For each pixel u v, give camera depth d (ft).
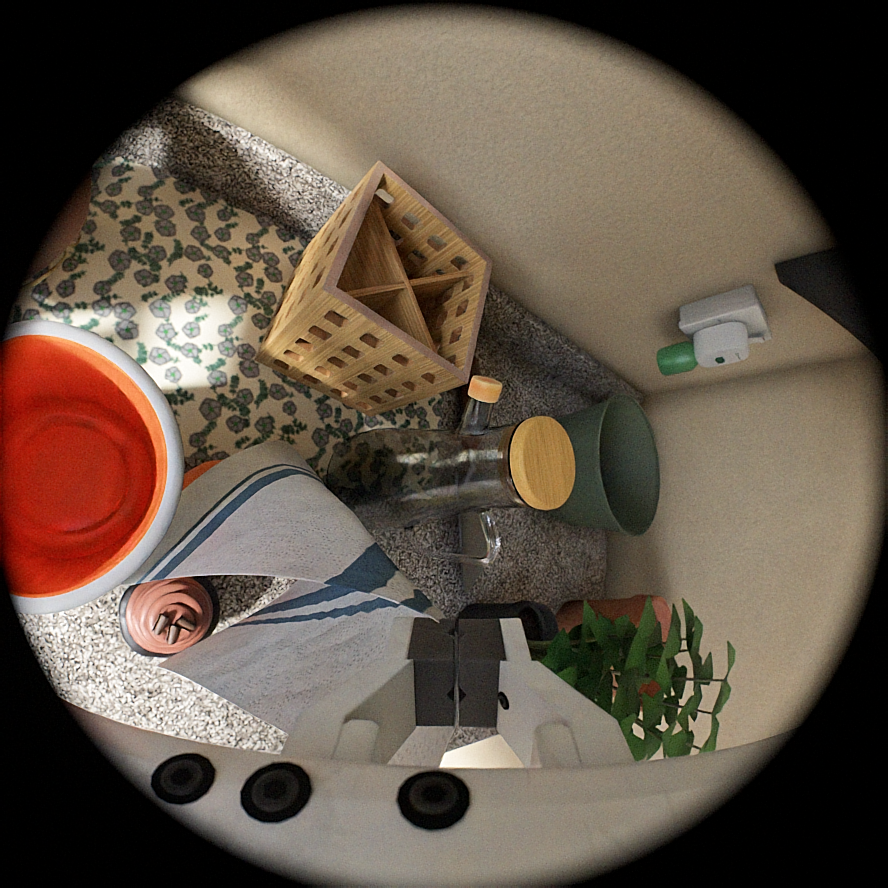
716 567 1.898
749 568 1.779
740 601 1.774
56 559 0.715
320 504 0.592
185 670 0.632
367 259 1.026
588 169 0.971
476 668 0.250
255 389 1.101
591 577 2.164
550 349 1.844
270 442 1.065
